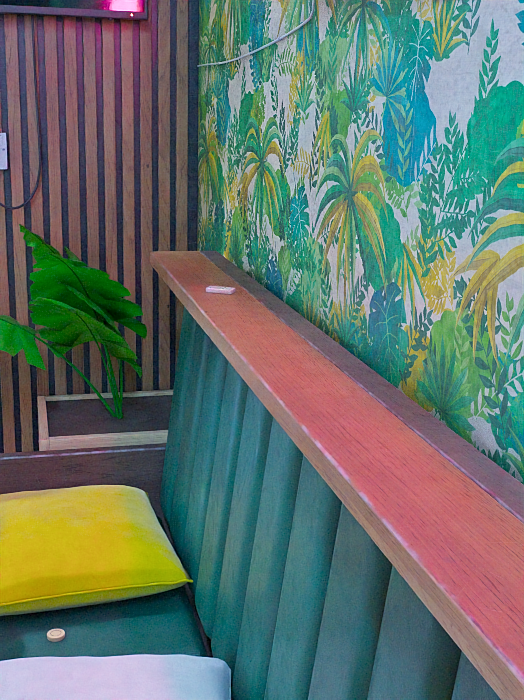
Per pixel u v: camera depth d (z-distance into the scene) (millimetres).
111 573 1707
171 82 2373
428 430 955
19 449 2511
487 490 809
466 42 955
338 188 1358
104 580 1703
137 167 2405
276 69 1659
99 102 2342
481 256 941
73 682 1301
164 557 1750
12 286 2401
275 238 1709
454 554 689
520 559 684
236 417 1547
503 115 888
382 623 928
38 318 2129
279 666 1214
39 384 2467
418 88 1074
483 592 636
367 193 1245
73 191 2366
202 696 1308
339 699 1009
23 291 2397
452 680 811
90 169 2363
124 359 2115
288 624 1193
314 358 1219
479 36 928
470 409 977
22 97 2295
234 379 1565
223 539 1585
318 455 908
